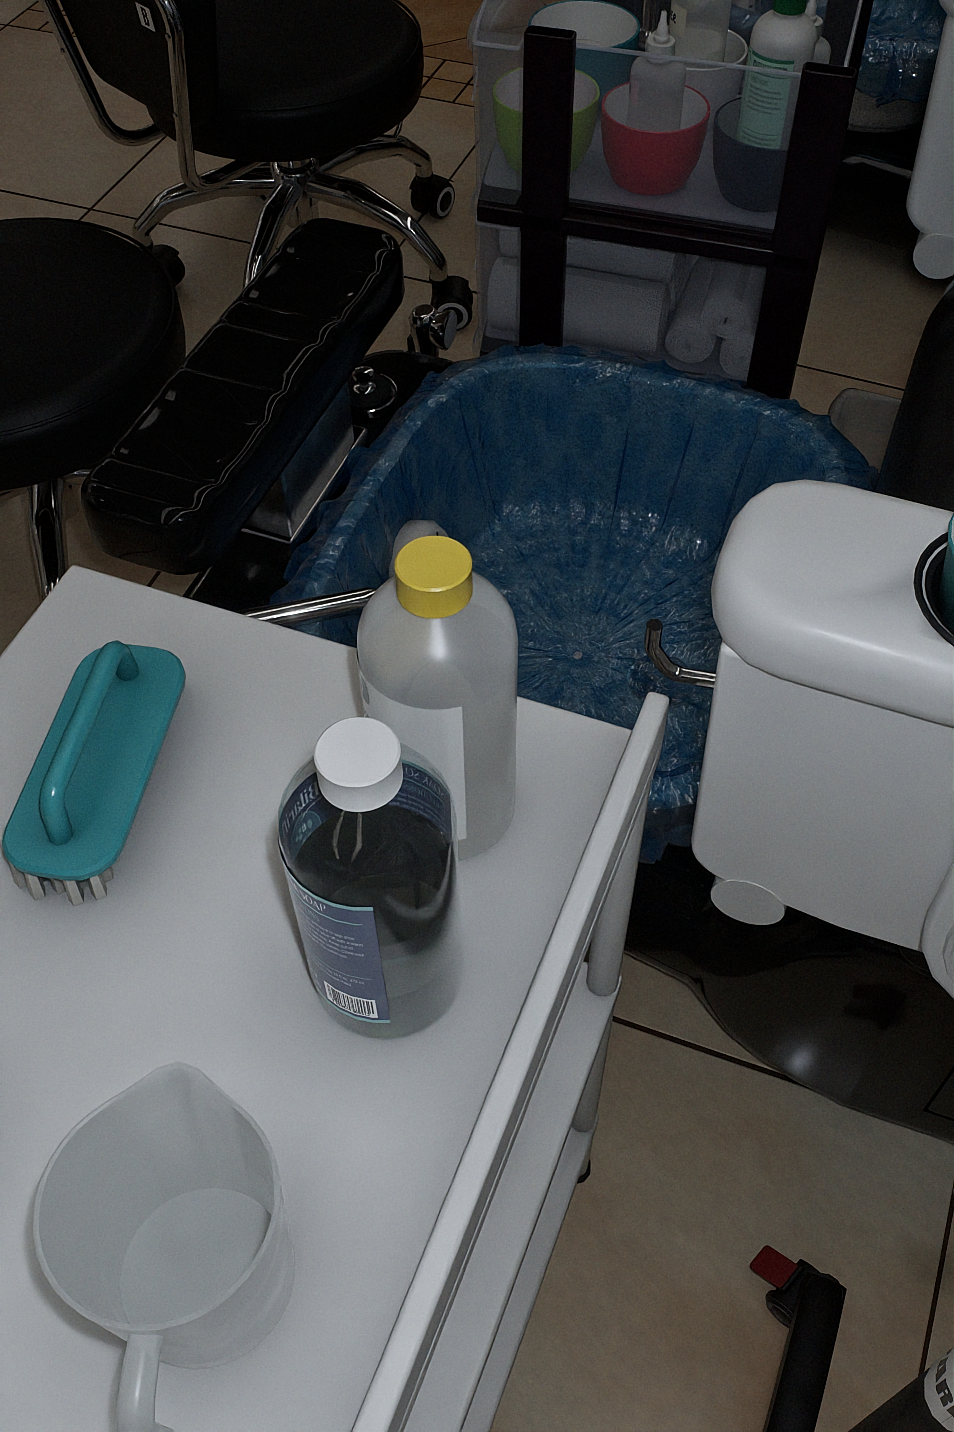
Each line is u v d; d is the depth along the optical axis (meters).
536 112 1.261
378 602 0.549
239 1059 0.582
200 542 1.047
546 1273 1.152
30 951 0.615
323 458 1.231
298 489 1.198
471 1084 0.574
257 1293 0.458
